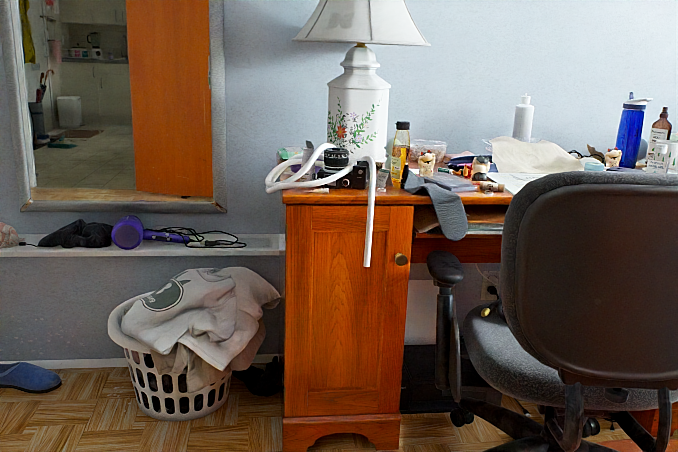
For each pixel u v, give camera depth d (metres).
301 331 1.606
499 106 2.229
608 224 1.126
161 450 1.704
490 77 2.194
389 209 1.540
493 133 2.255
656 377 1.174
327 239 1.551
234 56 2.066
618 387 1.200
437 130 2.226
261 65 2.086
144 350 1.696
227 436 1.776
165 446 1.721
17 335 2.077
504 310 1.253
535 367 1.355
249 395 1.988
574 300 1.169
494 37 2.155
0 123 2.036
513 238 1.203
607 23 2.191
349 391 1.676
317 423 1.683
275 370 2.092
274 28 2.057
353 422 1.696
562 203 1.135
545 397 1.321
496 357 1.402
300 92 2.127
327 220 1.528
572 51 2.204
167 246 2.076
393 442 1.736
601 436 1.842
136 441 1.738
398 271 1.591
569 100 2.255
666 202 1.109
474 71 2.181
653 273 1.140
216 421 1.844
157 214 2.188
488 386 1.477
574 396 1.197
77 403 1.909
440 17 2.113
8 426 1.784
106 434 1.764
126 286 2.075
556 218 1.145
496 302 1.658
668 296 1.150
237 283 1.837
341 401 1.682
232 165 2.171
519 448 1.543
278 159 1.958
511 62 2.188
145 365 1.762
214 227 2.227
